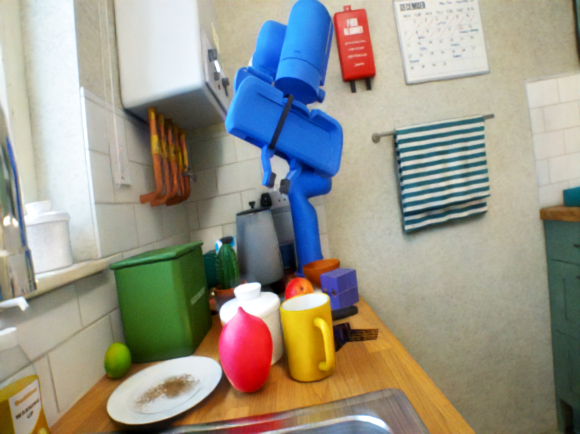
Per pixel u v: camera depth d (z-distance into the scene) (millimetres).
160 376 544
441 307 1354
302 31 487
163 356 627
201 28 868
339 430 361
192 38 830
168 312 623
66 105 650
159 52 832
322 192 1133
